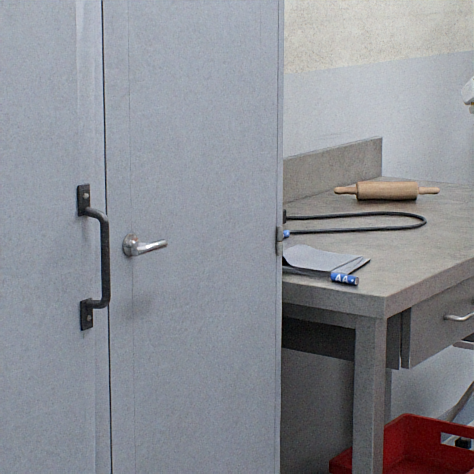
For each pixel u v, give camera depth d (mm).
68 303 1602
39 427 1584
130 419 1742
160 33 1694
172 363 1810
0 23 1443
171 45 1717
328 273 2145
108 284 1600
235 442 1979
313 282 2108
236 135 1877
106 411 1695
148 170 1708
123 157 1660
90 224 1620
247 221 1931
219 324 1900
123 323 1703
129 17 1635
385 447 3089
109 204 1647
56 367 1598
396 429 3130
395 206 2785
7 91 1466
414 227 2552
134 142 1675
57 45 1527
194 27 1756
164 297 1774
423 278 2137
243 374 1975
